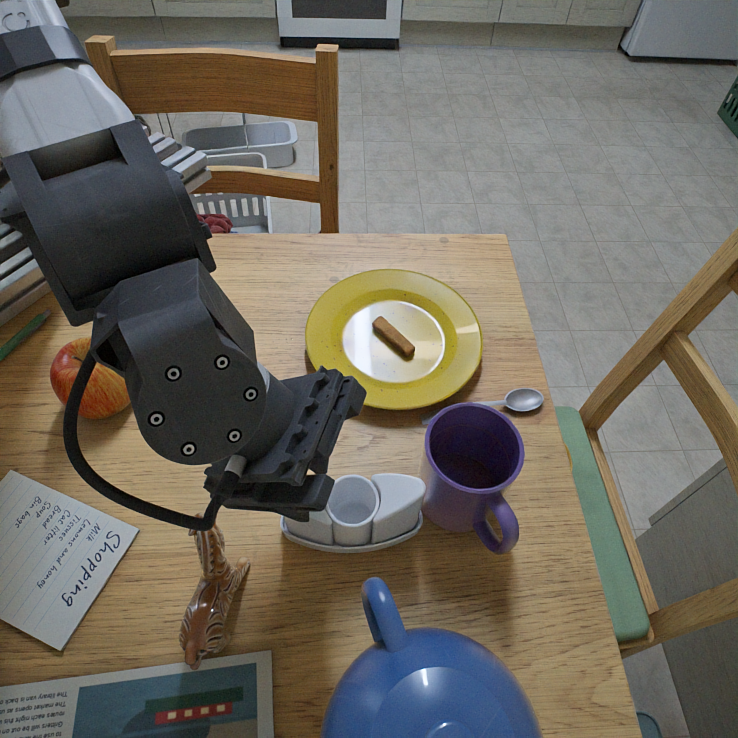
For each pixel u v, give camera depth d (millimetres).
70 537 468
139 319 229
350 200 1948
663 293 1720
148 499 496
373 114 2314
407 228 1865
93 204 252
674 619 681
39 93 258
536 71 2615
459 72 2577
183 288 239
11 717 385
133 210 258
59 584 444
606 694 413
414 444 540
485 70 2600
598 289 1719
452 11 2544
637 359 780
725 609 604
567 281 1736
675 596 1055
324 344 594
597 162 2155
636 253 1831
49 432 533
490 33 2690
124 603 441
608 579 740
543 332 1602
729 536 903
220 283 664
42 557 457
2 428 534
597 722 402
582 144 2231
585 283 1734
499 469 489
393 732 302
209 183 918
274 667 418
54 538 467
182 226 272
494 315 648
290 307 644
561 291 1708
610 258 1811
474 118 2323
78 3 2450
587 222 1922
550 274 1753
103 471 511
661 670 1072
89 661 415
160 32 2627
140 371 218
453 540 483
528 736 315
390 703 312
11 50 258
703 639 969
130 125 266
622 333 1611
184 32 2632
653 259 1816
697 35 2597
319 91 783
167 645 424
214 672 408
